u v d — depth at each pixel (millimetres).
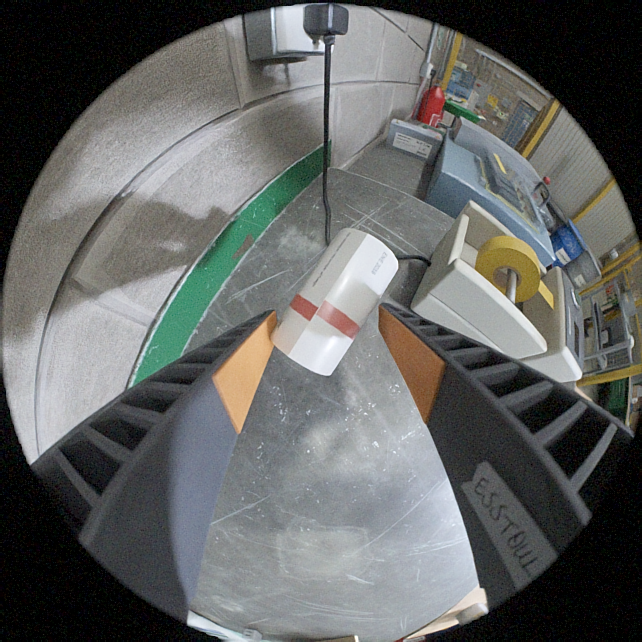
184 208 126
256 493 162
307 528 151
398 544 141
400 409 191
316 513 158
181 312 174
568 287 104
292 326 79
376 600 98
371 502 162
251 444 178
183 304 172
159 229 114
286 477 170
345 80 146
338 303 76
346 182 278
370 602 97
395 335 75
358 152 381
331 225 249
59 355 53
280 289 222
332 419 188
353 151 347
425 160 407
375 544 143
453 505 155
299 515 156
